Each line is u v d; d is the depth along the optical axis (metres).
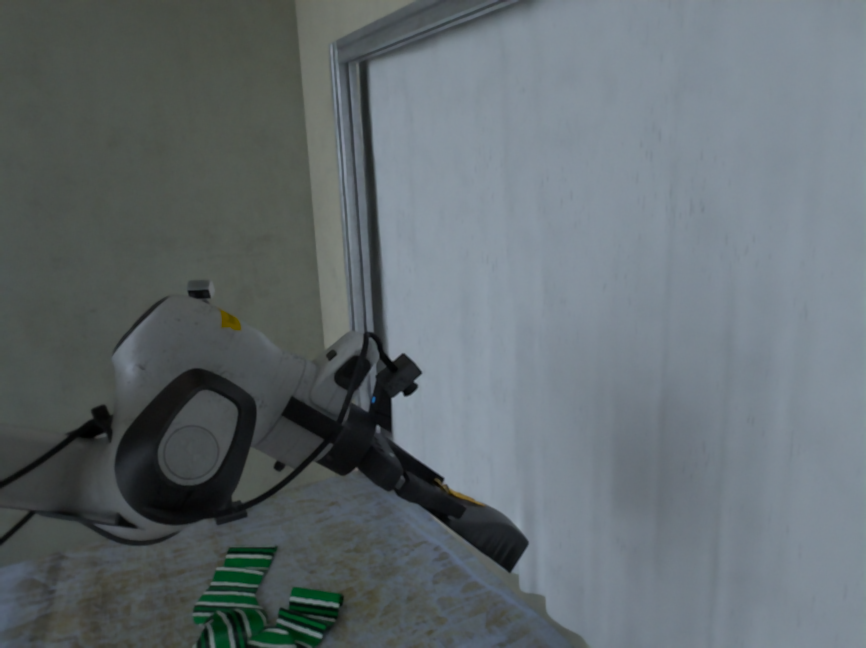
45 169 1.860
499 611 1.001
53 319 1.941
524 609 1.003
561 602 0.958
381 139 1.248
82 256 1.946
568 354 0.864
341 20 1.795
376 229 1.363
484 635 0.952
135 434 0.456
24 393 1.942
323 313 2.321
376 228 1.363
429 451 1.258
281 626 0.982
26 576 1.141
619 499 0.811
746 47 0.582
